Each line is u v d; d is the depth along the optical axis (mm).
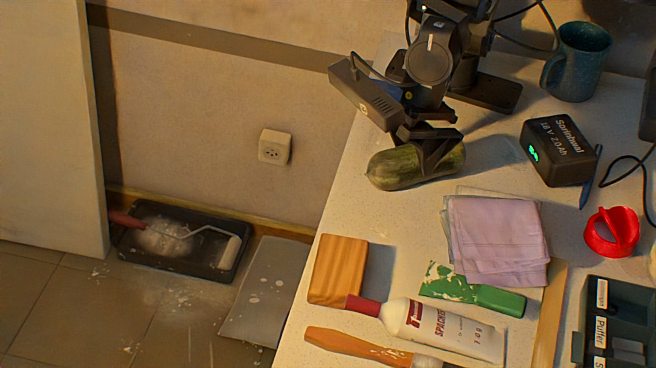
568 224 1345
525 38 1862
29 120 2040
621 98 1546
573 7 1798
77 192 2155
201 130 2209
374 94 1223
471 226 1291
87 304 2206
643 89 1566
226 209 2354
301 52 2003
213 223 2357
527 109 1513
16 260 2282
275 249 2323
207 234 2365
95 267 2282
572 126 1405
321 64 2010
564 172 1361
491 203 1307
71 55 1903
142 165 2327
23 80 1971
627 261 1304
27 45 1909
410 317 1162
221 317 2203
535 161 1395
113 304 2210
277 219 2339
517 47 1879
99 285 2245
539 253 1261
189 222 2368
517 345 1195
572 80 1498
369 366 1158
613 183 1408
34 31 1883
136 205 2353
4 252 2297
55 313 2183
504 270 1262
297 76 2046
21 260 2283
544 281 1259
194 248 2320
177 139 2245
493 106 1497
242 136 2192
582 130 1486
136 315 2192
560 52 1482
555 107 1521
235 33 2012
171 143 2258
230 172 2274
